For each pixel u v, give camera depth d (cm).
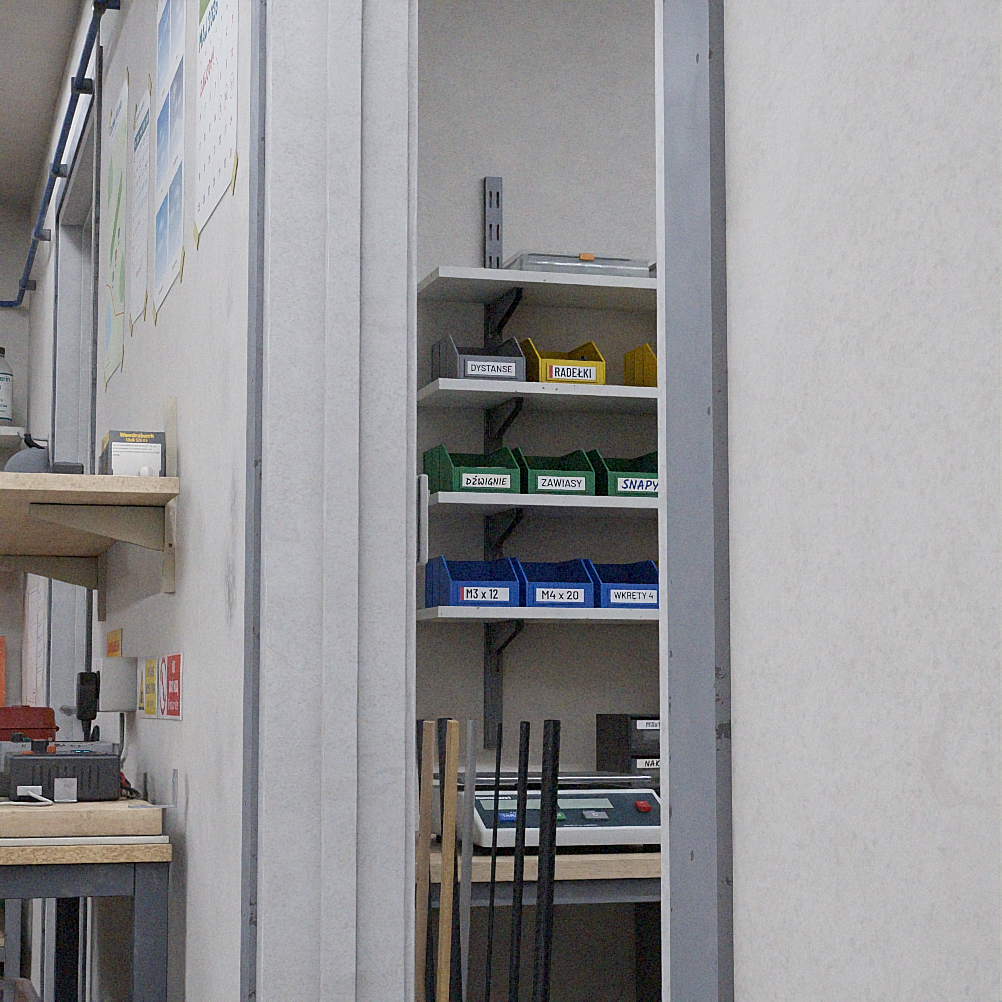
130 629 279.3
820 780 66.7
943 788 58.7
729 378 75.0
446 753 192.1
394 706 174.9
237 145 194.8
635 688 315.5
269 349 174.8
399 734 174.8
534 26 320.7
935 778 59.2
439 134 314.9
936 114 60.2
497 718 308.0
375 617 175.2
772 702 70.6
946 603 58.8
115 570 302.2
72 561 315.5
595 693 313.7
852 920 64.2
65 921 323.7
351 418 174.9
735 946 73.2
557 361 298.1
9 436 532.7
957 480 58.4
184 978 216.5
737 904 73.1
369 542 175.6
